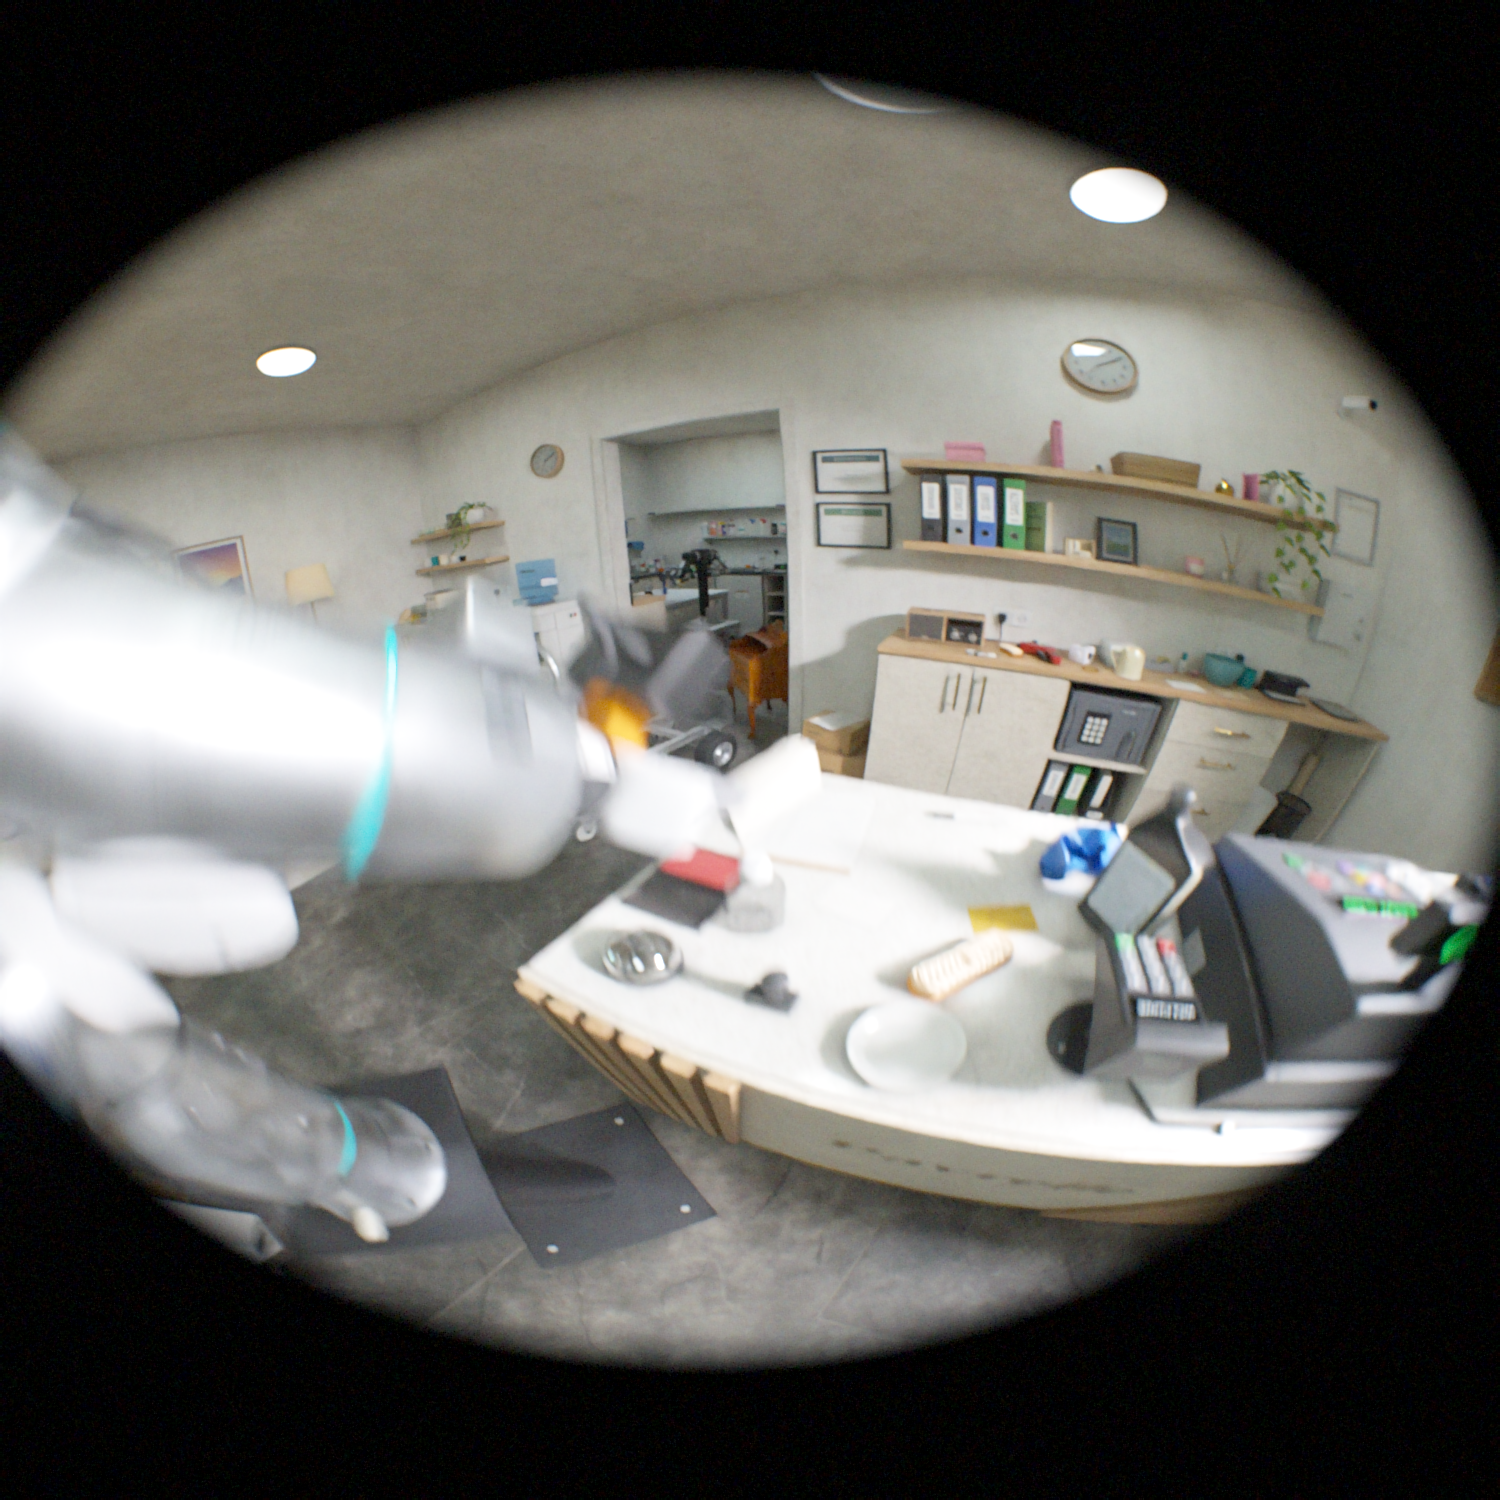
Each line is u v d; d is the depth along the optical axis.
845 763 2.122
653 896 0.561
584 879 1.722
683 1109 0.518
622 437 2.172
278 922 0.121
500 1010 1.099
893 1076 0.290
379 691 0.111
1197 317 0.588
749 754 2.671
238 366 0.974
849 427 1.630
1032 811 1.730
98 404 0.615
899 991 0.392
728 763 2.498
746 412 1.782
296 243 0.412
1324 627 0.873
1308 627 0.959
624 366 1.885
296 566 2.502
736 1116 0.405
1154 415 0.966
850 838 0.654
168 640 0.063
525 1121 0.731
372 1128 0.189
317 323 0.923
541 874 1.746
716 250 0.963
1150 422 0.993
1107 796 1.582
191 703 0.066
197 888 0.088
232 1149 0.076
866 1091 0.281
